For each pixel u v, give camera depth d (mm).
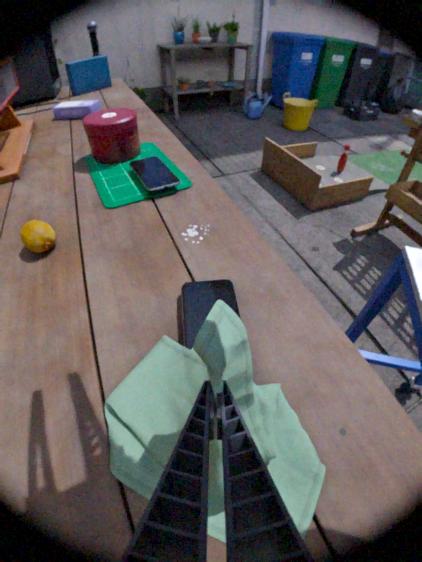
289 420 239
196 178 553
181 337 306
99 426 240
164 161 600
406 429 236
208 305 313
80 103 847
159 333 309
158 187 487
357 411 250
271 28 2957
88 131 545
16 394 256
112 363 283
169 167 580
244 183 2009
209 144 2511
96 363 289
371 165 2292
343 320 1198
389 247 1543
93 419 244
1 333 304
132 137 578
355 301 1270
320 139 2677
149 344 299
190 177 556
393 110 3565
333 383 270
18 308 329
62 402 254
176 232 433
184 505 69
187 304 313
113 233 431
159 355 280
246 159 2295
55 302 337
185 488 79
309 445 222
